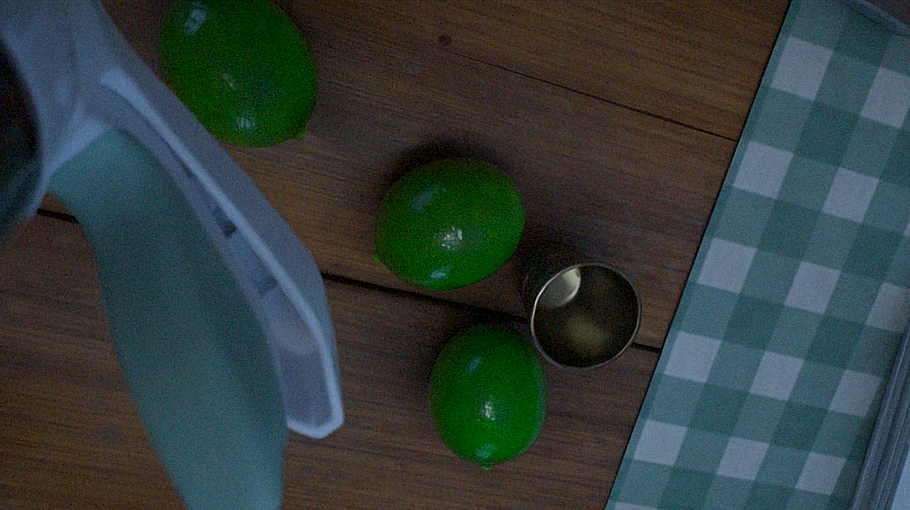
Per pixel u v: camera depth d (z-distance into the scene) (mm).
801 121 394
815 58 386
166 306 146
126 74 166
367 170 365
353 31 348
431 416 369
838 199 409
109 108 162
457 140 369
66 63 129
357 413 397
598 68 371
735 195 399
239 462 137
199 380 140
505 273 391
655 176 390
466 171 331
